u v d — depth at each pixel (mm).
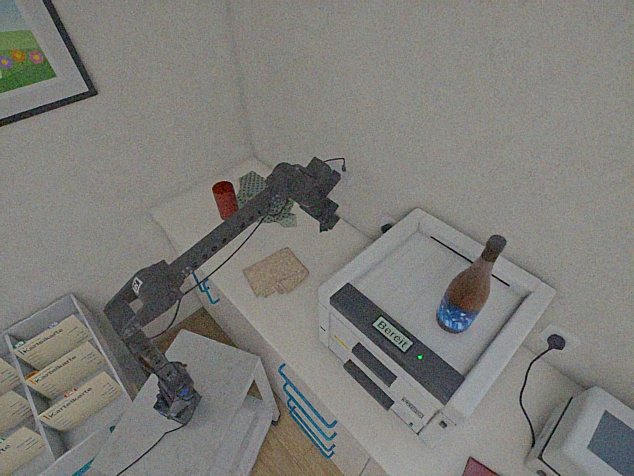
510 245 907
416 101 884
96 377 1155
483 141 810
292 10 1029
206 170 1590
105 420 1204
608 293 784
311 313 1141
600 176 673
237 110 1528
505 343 749
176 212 1468
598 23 560
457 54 748
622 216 682
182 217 1447
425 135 919
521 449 878
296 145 1401
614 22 546
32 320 1360
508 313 839
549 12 598
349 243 1341
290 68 1175
